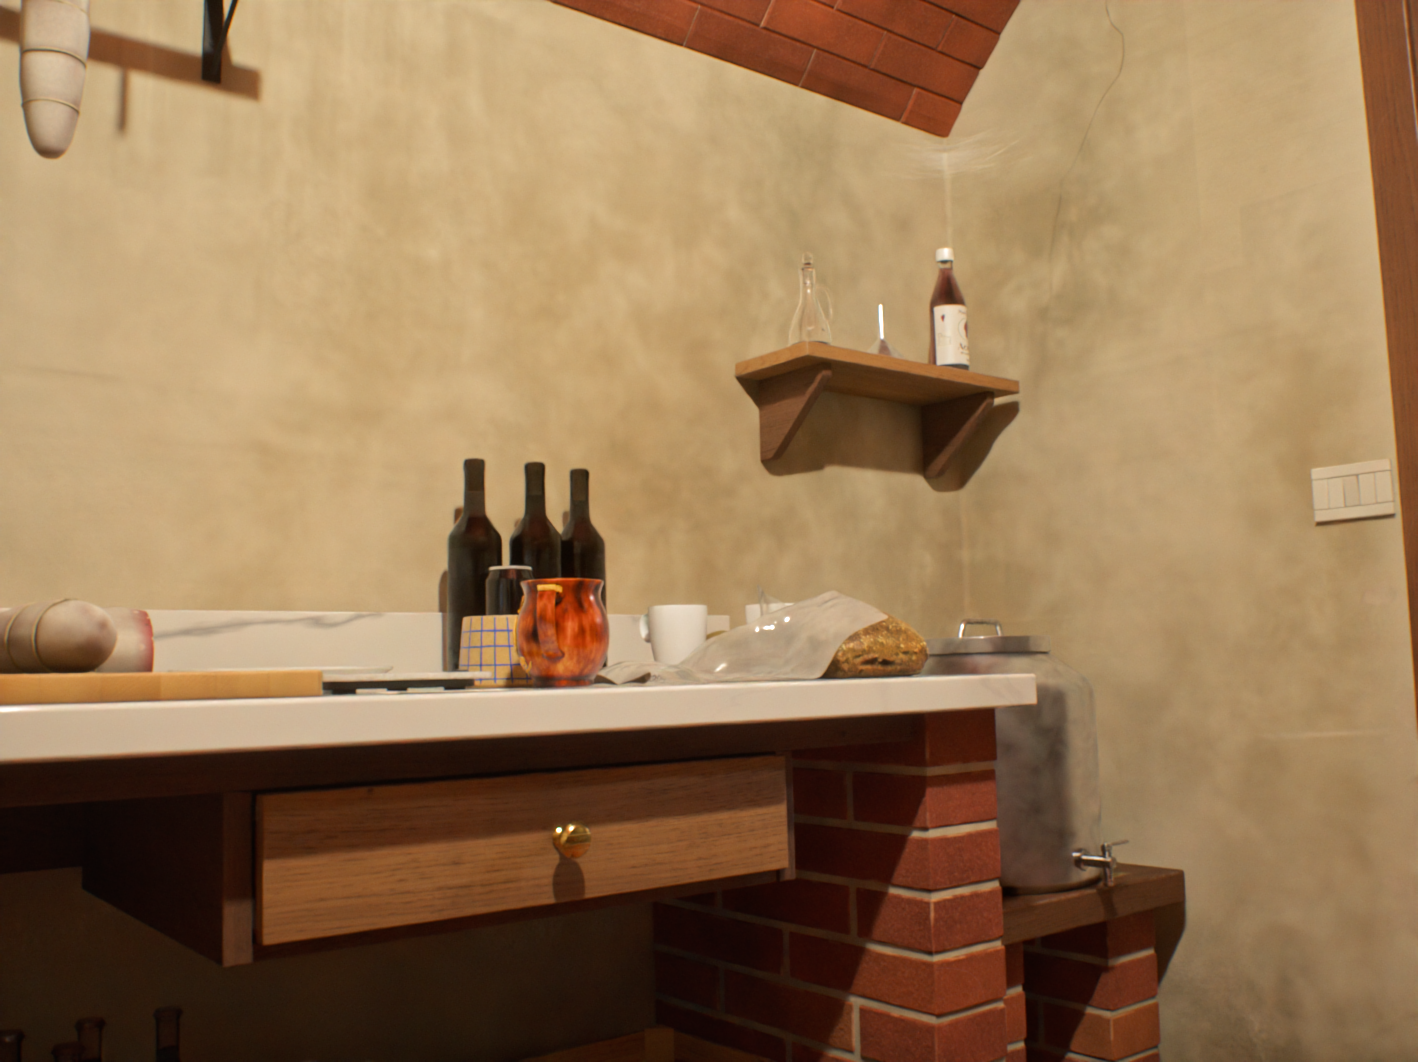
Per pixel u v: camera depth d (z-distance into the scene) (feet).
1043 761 6.045
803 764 5.509
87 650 3.186
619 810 4.060
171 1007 4.574
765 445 7.002
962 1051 4.916
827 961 5.326
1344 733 6.085
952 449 7.667
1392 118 5.972
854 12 7.358
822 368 6.669
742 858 4.346
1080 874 6.079
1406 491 5.860
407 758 3.699
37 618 3.264
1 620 3.437
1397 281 5.929
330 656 5.358
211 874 3.427
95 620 3.204
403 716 3.461
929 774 4.960
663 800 4.169
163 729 3.074
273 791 4.837
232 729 3.176
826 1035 5.309
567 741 4.036
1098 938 6.373
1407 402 5.872
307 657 5.296
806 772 5.479
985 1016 5.015
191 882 3.566
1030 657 6.303
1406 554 5.848
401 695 3.474
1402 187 5.925
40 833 4.558
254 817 4.439
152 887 3.880
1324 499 6.194
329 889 3.459
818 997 5.358
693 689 4.076
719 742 4.408
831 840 5.339
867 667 4.912
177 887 3.672
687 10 6.851
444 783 3.699
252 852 3.462
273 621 5.223
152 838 3.898
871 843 5.156
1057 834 6.029
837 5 7.288
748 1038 5.698
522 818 3.845
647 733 4.227
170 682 3.151
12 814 4.508
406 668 5.564
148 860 3.925
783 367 6.778
